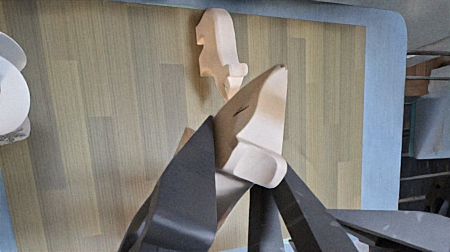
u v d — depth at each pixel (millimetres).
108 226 422
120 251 130
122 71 396
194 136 125
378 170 587
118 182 417
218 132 137
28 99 248
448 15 743
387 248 212
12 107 245
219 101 449
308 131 514
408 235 174
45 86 368
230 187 148
